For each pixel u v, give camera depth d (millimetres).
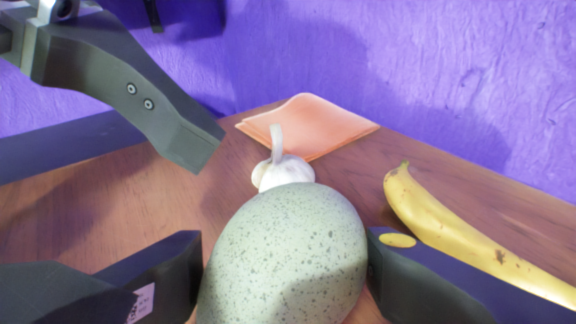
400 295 91
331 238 94
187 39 705
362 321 164
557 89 227
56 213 265
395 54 339
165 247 98
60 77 118
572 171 238
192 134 123
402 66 336
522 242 202
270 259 89
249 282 88
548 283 147
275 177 225
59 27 109
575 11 204
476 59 268
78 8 118
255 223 98
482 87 272
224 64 784
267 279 87
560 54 218
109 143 500
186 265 96
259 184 255
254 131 367
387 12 328
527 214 223
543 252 194
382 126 364
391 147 321
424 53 308
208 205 259
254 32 603
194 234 110
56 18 109
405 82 341
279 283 87
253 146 344
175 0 655
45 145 512
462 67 281
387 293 96
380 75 368
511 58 245
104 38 121
